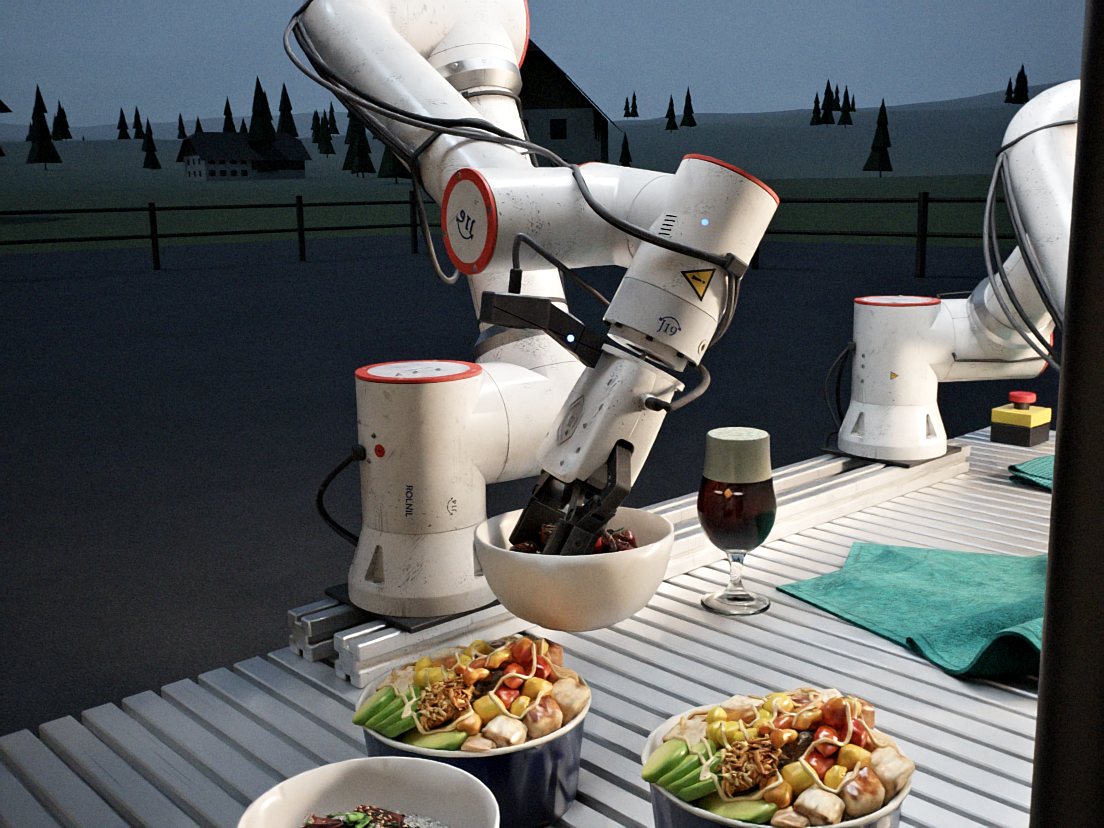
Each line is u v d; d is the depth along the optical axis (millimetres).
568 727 758
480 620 1068
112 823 783
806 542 1368
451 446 1021
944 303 1589
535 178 861
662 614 1146
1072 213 164
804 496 1417
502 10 1173
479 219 845
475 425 1033
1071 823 174
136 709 957
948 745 871
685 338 825
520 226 842
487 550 819
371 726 758
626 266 915
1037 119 1198
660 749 712
